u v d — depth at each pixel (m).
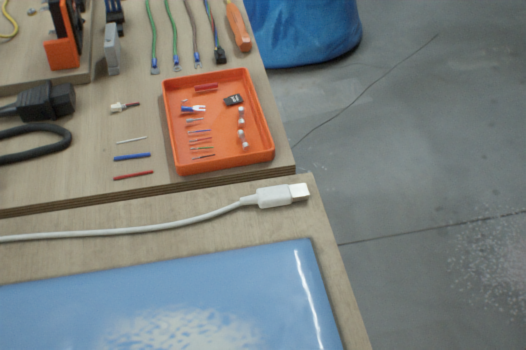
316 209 0.432
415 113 1.874
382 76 2.013
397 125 1.837
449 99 1.918
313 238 0.413
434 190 1.644
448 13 2.288
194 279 0.388
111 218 0.432
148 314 0.371
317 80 2.006
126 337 0.360
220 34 0.596
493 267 1.457
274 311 0.370
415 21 2.251
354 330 0.363
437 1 2.353
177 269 0.394
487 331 1.335
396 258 1.487
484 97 1.922
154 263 0.398
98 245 0.415
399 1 2.358
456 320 1.358
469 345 1.312
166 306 0.375
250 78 0.523
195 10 0.630
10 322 0.368
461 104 1.899
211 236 0.417
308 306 0.372
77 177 0.462
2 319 0.370
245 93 0.525
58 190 0.453
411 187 1.655
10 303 0.378
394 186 1.659
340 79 2.007
